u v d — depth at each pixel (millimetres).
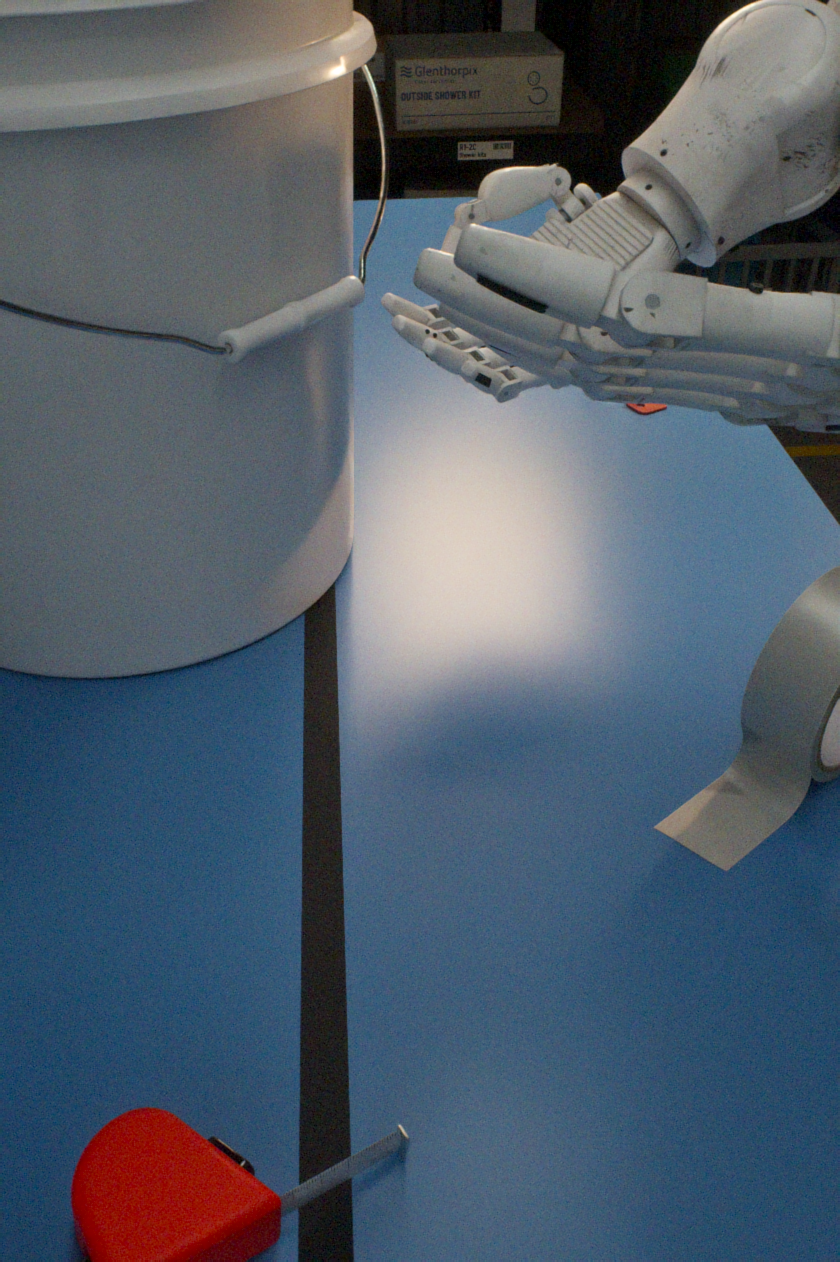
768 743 485
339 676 565
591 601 616
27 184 404
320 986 419
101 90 389
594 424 786
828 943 433
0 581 524
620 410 804
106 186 412
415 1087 386
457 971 424
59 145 398
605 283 204
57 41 378
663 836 478
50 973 424
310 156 469
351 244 546
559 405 811
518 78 1938
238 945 434
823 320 206
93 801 496
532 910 447
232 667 571
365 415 799
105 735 530
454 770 510
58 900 452
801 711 458
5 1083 388
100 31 381
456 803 494
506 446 761
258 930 439
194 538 523
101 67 388
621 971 423
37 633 542
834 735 515
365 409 807
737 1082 387
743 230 604
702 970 424
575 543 663
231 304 467
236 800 496
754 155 563
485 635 591
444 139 1943
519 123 1985
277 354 500
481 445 762
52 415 463
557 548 659
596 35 2675
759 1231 347
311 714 541
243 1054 396
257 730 533
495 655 578
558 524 680
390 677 564
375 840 477
